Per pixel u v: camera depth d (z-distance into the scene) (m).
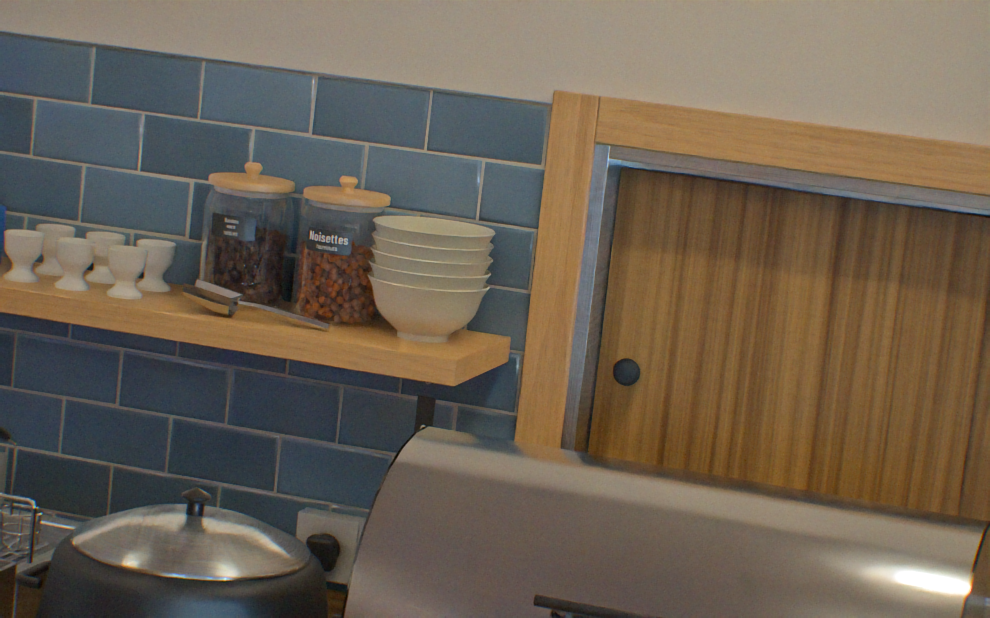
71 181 3.376
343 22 3.246
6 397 3.440
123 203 3.358
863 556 2.573
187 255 3.340
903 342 3.148
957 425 3.140
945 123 3.043
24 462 3.444
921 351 3.142
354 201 3.138
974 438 3.160
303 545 2.932
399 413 3.280
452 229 3.189
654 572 2.589
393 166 3.244
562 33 3.165
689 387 3.233
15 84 3.383
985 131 3.030
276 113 3.282
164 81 3.321
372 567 2.648
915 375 3.148
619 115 3.144
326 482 3.320
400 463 2.723
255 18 3.280
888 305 3.148
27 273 3.240
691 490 2.676
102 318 3.148
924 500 3.163
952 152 3.032
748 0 3.094
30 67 3.374
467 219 3.225
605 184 3.173
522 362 3.226
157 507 2.927
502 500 2.669
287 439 3.329
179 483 3.381
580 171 3.167
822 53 3.075
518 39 3.183
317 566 2.906
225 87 3.297
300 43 3.266
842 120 3.078
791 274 3.178
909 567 2.558
